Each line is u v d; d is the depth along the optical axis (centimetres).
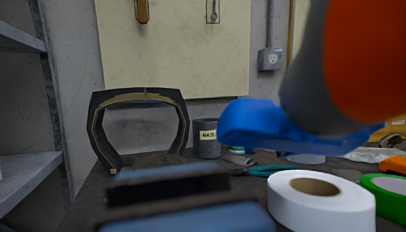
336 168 62.5
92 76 79.9
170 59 80.7
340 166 63.8
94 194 52.9
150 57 79.2
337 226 33.8
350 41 15.4
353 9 14.8
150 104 85.9
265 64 88.5
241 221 14.5
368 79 15.7
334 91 18.3
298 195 37.8
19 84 75.8
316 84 19.4
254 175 58.8
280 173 47.0
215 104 91.6
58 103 74.3
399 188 46.0
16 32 54.8
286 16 91.7
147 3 76.1
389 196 39.9
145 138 87.8
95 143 61.1
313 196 37.3
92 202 49.2
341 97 18.3
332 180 43.0
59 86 78.3
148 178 21.3
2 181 53.9
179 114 64.2
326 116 20.9
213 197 17.2
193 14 79.9
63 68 77.6
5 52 73.6
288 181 43.3
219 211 15.7
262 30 90.5
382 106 17.3
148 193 21.1
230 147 78.9
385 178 46.1
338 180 42.9
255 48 91.2
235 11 82.9
